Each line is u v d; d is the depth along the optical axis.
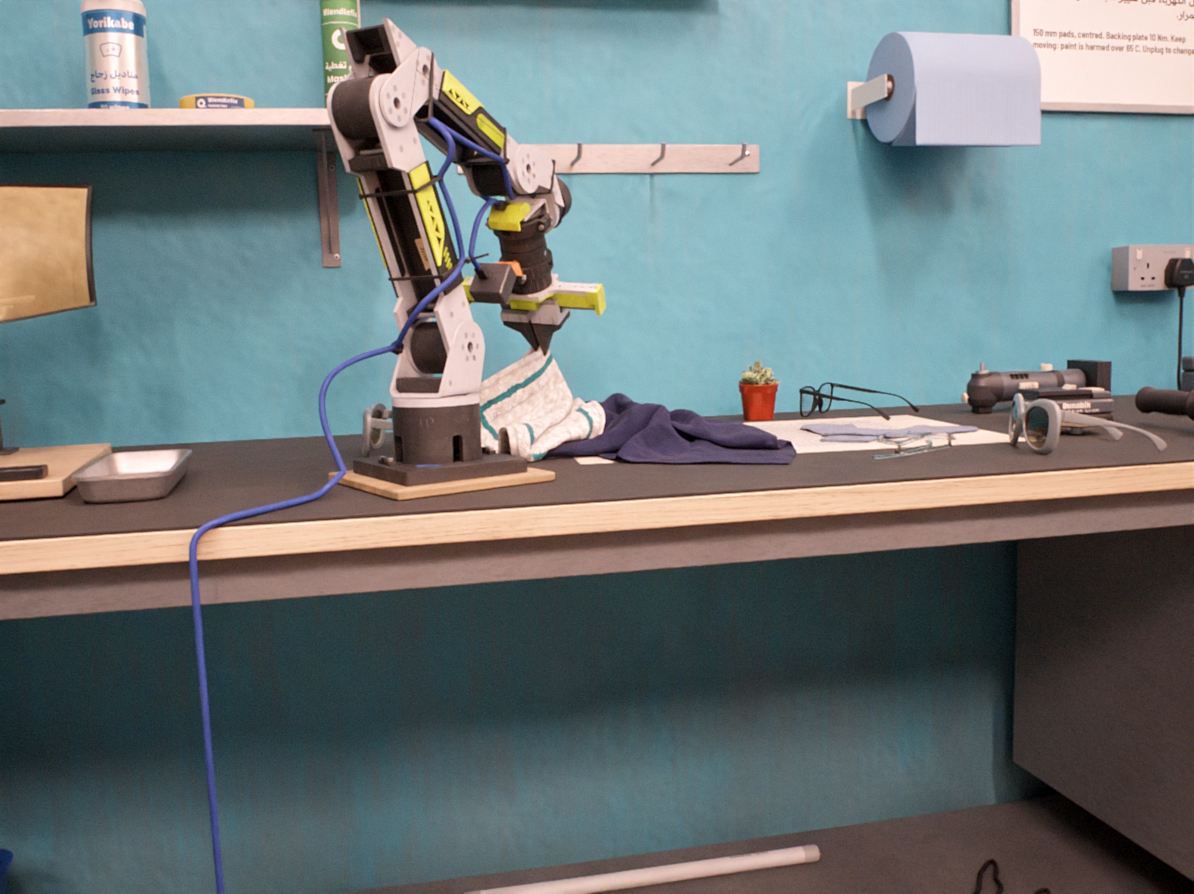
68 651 1.687
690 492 1.073
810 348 1.888
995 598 2.017
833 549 1.149
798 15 1.819
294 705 1.769
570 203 1.380
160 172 1.640
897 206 1.893
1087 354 2.003
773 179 1.841
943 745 2.029
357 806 1.809
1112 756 1.695
